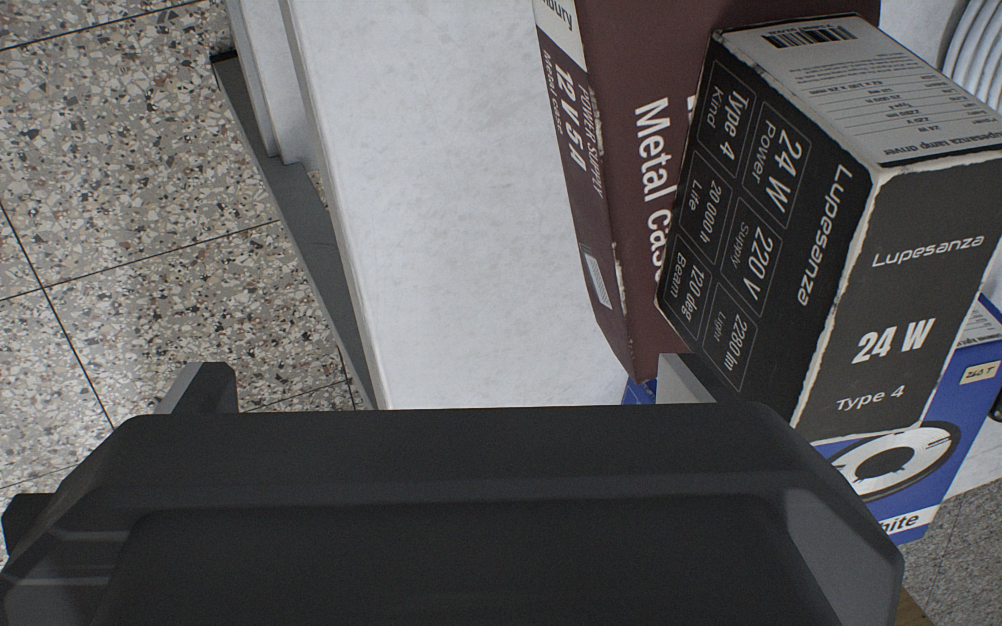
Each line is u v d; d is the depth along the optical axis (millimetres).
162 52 1153
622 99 380
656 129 393
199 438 157
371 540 137
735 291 389
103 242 1275
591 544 136
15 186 1191
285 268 1392
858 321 347
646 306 452
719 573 130
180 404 199
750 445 156
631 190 408
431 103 403
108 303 1332
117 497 143
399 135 407
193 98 1200
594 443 156
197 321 1397
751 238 372
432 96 402
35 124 1154
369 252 438
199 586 127
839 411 378
